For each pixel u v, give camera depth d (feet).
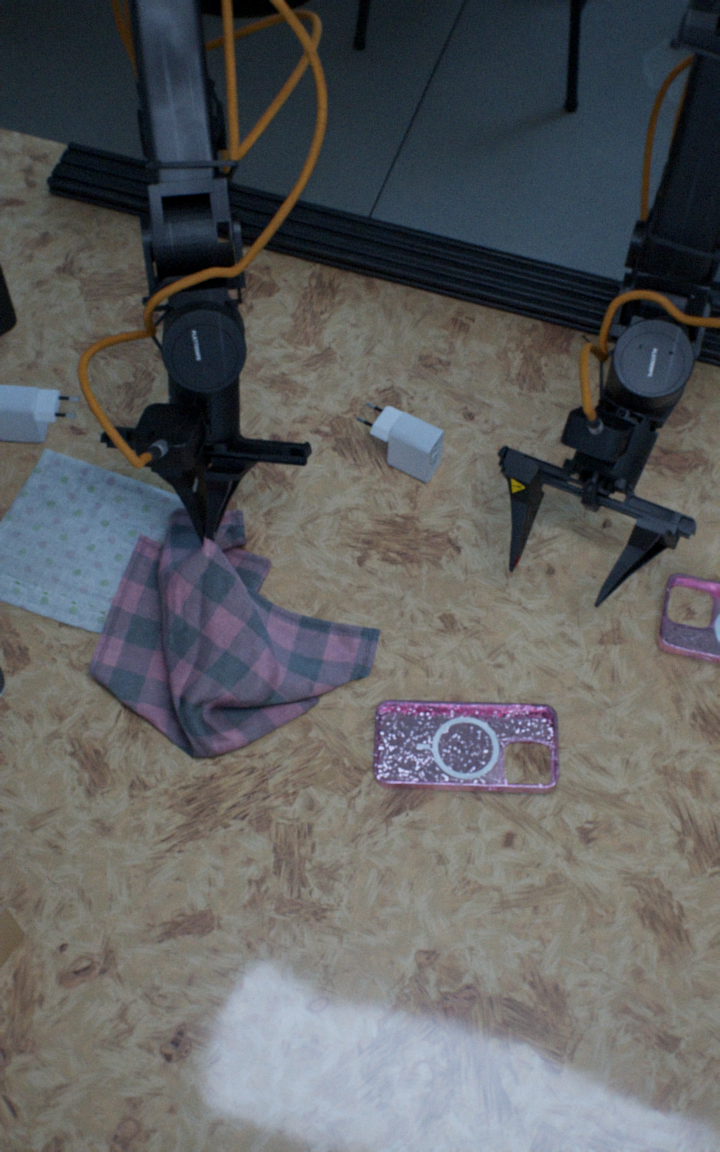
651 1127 3.310
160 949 3.499
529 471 3.768
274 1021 3.417
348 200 8.628
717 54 3.225
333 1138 3.287
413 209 8.599
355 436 4.276
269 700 3.759
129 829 3.651
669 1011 3.443
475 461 4.238
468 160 8.811
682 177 3.475
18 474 4.190
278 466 4.218
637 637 3.951
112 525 4.090
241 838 3.644
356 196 8.645
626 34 9.409
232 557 4.044
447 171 8.761
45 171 4.802
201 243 3.436
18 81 9.100
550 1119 3.315
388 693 3.854
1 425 4.164
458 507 4.156
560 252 8.444
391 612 3.978
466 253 4.559
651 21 9.477
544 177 8.748
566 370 4.413
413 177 8.731
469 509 4.153
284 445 3.667
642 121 9.005
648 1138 3.298
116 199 4.658
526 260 4.548
